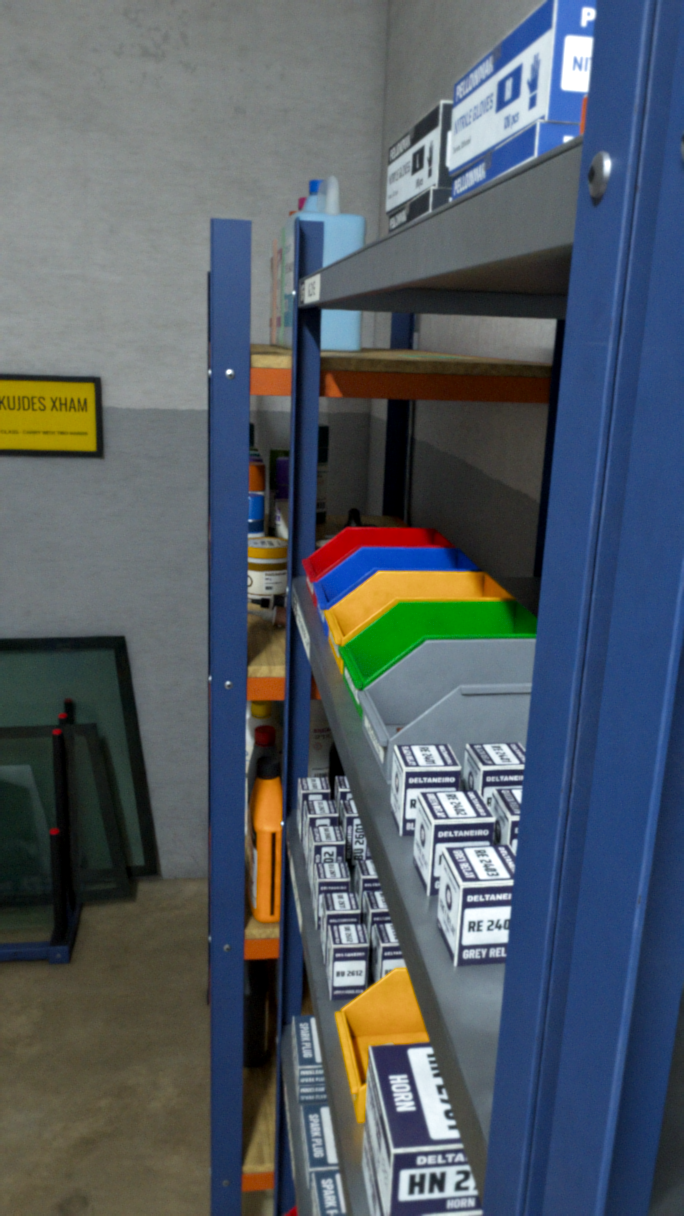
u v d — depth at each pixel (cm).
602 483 27.4
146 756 332.2
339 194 291.9
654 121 25.0
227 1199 160.5
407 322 243.0
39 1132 235.4
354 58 282.4
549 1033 32.4
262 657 140.5
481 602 91.1
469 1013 46.8
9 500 302.9
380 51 282.8
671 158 22.8
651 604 23.9
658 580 23.5
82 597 314.3
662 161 25.3
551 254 33.2
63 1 268.6
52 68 272.6
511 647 79.9
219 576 131.8
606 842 26.6
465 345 197.5
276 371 125.8
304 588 123.5
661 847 28.3
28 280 286.6
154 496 308.7
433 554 113.7
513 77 66.3
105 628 318.2
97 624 317.4
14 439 296.7
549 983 31.9
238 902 145.8
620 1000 25.7
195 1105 245.4
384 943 98.2
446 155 88.5
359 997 92.6
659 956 29.3
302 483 126.6
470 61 193.4
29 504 304.1
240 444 127.4
